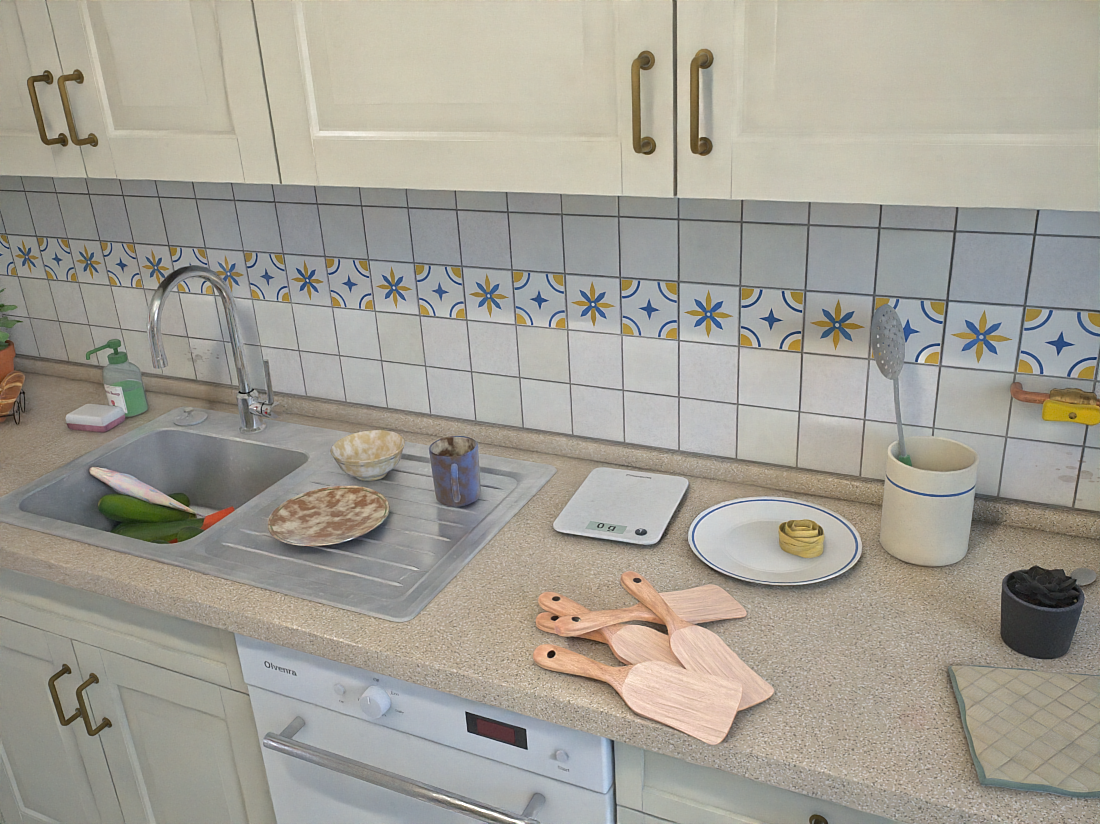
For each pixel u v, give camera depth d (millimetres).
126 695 1671
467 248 1709
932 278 1391
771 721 1111
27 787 1956
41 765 1894
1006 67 975
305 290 1905
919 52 1003
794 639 1246
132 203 2020
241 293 1982
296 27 1313
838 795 1040
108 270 2127
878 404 1495
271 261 1915
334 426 1961
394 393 1906
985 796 993
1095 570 1349
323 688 1393
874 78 1031
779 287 1493
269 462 1903
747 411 1594
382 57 1274
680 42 1102
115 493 1918
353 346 1906
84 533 1603
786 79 1069
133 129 1518
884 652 1212
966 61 988
